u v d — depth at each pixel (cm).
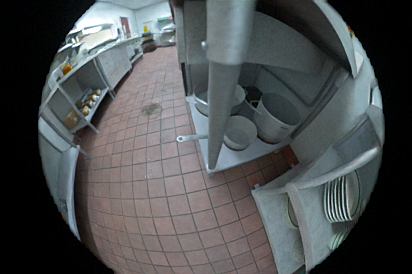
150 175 69.4
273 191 34.8
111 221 37.4
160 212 53.7
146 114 106.6
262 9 14.7
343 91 22.5
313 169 26.2
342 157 25.7
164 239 41.0
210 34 7.9
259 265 25.4
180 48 18.2
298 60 24.5
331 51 16.4
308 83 45.4
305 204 19.3
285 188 28.0
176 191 64.5
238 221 52.8
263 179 70.8
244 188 67.3
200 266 28.7
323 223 12.1
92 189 48.0
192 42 16.8
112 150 77.4
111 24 97.9
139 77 170.1
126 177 64.9
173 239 42.2
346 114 23.7
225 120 19.0
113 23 99.6
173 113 108.0
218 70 11.2
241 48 8.5
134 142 85.2
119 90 144.9
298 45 19.1
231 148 55.2
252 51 21.2
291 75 56.9
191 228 49.2
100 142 80.5
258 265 25.6
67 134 51.4
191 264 29.4
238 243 41.8
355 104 16.5
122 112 109.1
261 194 44.5
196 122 68.3
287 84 63.7
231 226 50.7
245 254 35.0
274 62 24.8
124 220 42.5
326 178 12.9
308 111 51.8
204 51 19.2
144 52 336.1
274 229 34.7
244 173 74.2
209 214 56.2
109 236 26.4
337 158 27.4
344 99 23.2
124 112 109.0
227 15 5.5
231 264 29.8
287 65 26.2
